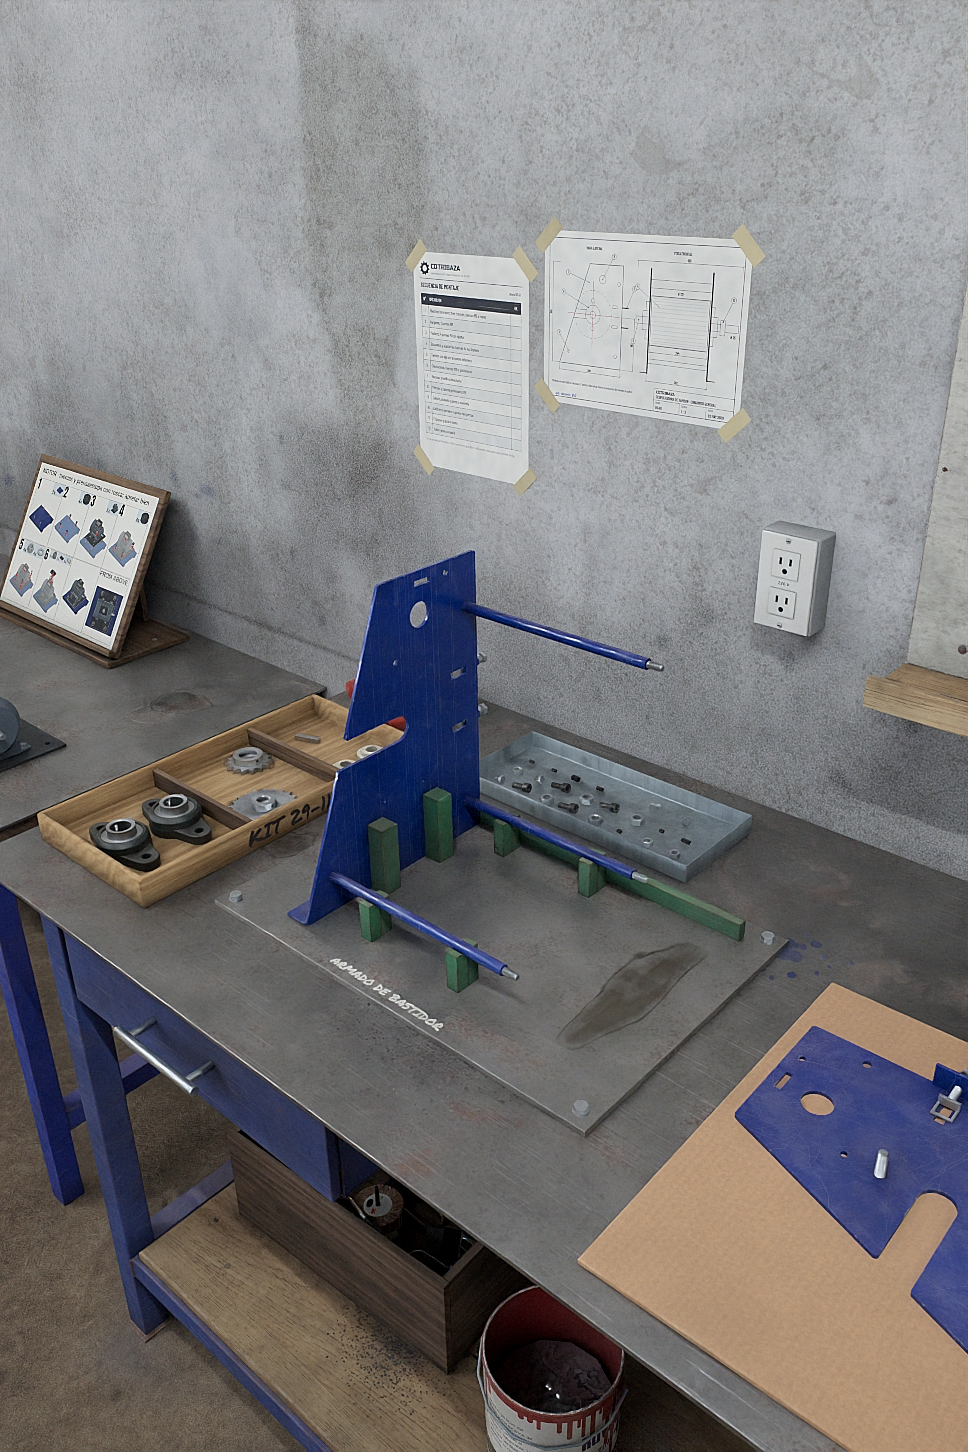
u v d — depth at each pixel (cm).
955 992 121.9
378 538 190.6
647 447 149.7
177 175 192.8
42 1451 169.8
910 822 143.0
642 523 154.4
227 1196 184.6
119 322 218.4
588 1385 145.1
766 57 123.1
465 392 167.0
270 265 185.3
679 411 144.7
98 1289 193.2
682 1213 97.2
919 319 121.8
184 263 199.5
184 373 210.4
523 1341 151.2
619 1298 90.9
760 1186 99.6
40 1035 193.1
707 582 150.7
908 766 140.6
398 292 169.1
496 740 173.2
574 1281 92.3
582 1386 145.4
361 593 198.4
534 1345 150.1
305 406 191.4
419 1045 116.0
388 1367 158.9
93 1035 159.1
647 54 131.7
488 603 178.8
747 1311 89.2
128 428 228.8
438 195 158.2
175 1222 182.9
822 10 117.8
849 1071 110.8
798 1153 102.1
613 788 159.9
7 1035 247.7
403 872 141.6
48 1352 183.5
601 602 163.7
